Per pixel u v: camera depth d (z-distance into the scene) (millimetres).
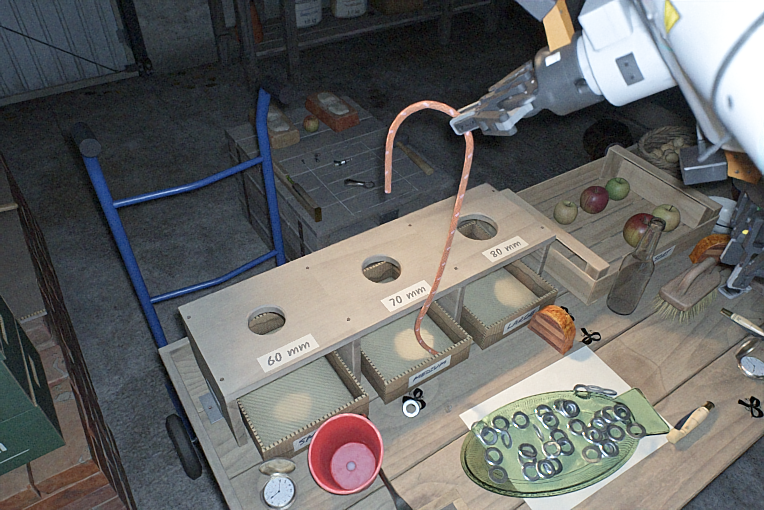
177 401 1855
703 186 1451
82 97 3398
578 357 1036
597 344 1060
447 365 997
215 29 3603
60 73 3369
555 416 926
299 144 2218
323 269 978
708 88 305
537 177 2871
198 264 2348
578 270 1108
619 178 1372
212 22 3603
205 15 3597
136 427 1790
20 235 1604
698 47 306
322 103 2339
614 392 964
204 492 1641
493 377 1000
